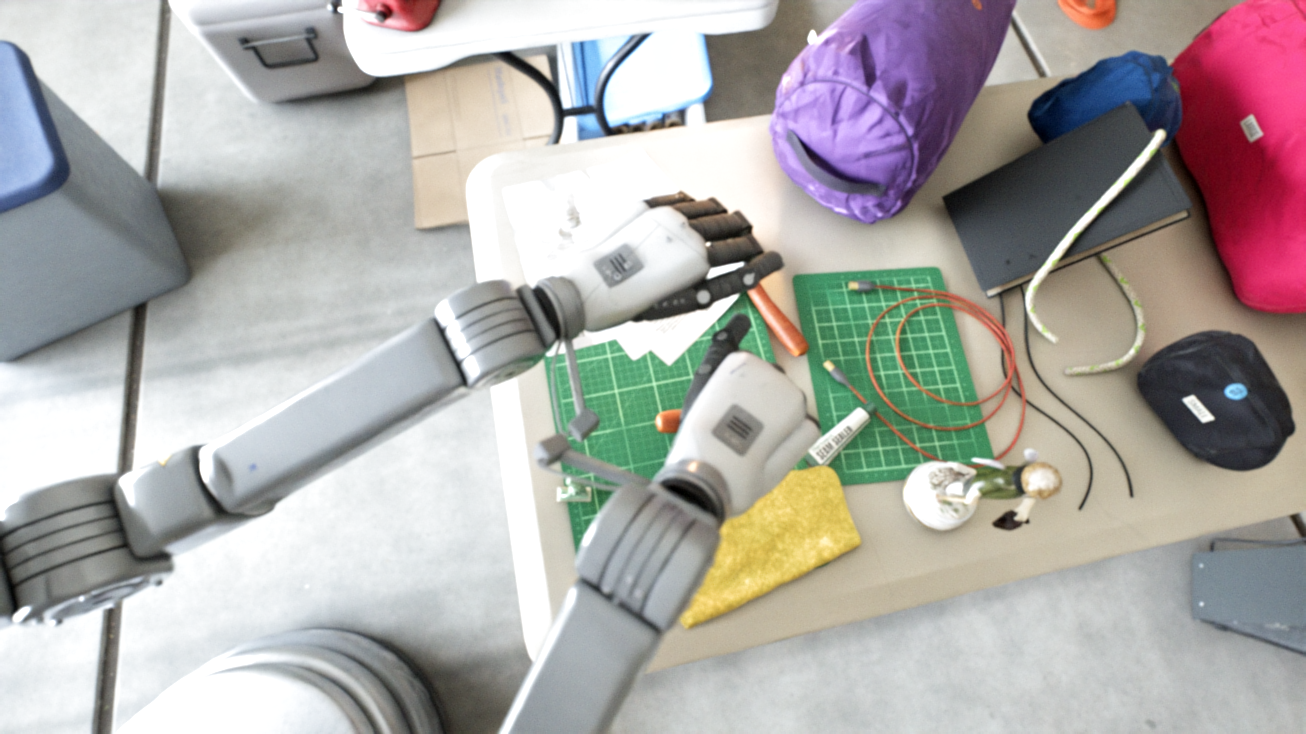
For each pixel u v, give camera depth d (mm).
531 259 836
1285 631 1377
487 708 1291
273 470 536
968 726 1317
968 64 717
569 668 406
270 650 1128
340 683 1107
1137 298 847
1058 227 772
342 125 1816
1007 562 726
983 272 822
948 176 921
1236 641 1404
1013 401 795
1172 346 758
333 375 534
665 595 381
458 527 1421
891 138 713
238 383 1520
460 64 1920
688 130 939
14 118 1233
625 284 566
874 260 862
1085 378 811
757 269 596
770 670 1341
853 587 704
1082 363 819
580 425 537
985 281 818
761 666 1343
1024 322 837
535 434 752
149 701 1269
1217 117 851
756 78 1951
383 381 525
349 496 1434
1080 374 813
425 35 977
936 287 848
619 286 565
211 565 1367
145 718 1018
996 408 786
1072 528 739
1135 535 746
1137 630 1403
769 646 1358
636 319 591
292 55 1653
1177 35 2105
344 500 1431
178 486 538
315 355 1555
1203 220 912
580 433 534
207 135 1782
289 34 1596
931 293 844
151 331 1559
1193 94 892
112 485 548
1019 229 801
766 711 1311
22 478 1417
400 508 1430
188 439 1465
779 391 534
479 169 900
